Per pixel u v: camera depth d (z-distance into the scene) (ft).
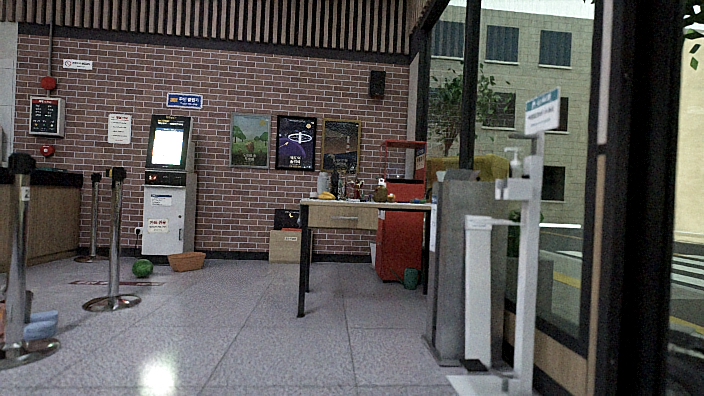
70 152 12.160
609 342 3.526
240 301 7.904
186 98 12.481
